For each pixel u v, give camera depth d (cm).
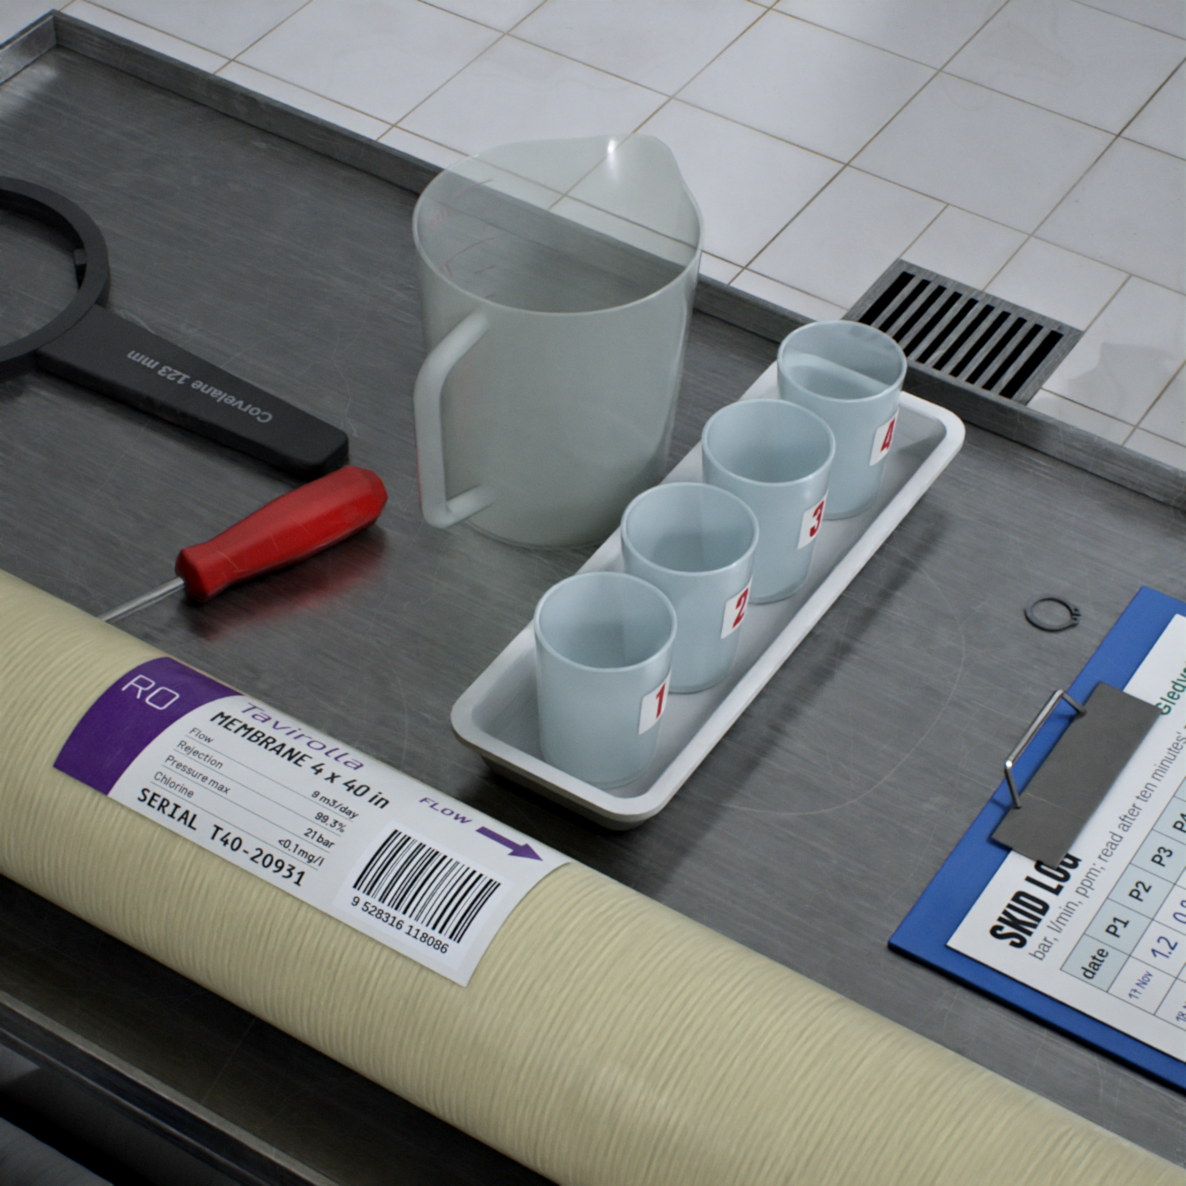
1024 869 106.9
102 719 96.4
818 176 283.8
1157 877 106.8
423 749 110.8
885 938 104.8
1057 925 105.0
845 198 281.2
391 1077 92.6
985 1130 85.4
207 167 138.1
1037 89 296.3
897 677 114.6
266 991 93.8
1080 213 280.8
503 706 110.1
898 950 104.3
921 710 113.3
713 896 106.0
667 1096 87.3
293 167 138.3
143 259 132.7
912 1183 84.6
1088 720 112.3
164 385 124.4
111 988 101.9
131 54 142.6
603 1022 88.5
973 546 120.4
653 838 107.9
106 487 121.2
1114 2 309.0
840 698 113.6
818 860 107.4
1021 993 102.8
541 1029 89.0
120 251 133.0
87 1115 134.4
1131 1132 98.9
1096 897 106.0
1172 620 116.9
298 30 299.5
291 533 116.3
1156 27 305.7
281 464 122.1
